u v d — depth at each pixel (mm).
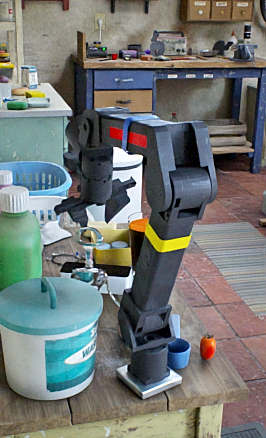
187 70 4529
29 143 2653
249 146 4982
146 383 1015
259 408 2178
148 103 4514
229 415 2138
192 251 3463
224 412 2153
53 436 1022
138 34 4898
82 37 4298
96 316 979
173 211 844
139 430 1063
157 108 5152
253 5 4868
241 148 4900
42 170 2577
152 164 842
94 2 4729
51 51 4775
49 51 4771
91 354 1012
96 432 1042
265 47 5205
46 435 1018
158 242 892
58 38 4754
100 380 1051
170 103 5165
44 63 4793
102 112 1005
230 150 4834
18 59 3620
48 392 984
